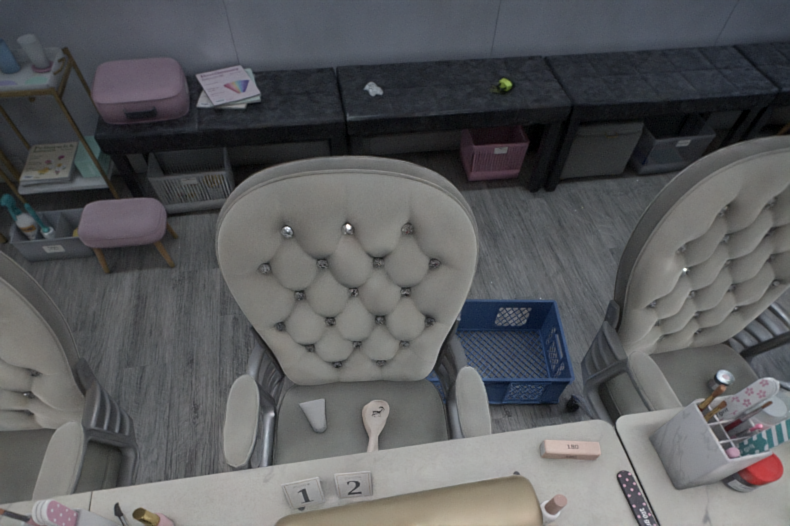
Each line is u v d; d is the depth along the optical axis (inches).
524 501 24.92
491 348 71.82
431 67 79.82
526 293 77.65
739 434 25.38
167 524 25.40
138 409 64.99
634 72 80.88
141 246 80.73
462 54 81.81
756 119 85.22
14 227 75.94
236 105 72.17
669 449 28.11
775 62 84.05
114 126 68.91
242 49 75.74
